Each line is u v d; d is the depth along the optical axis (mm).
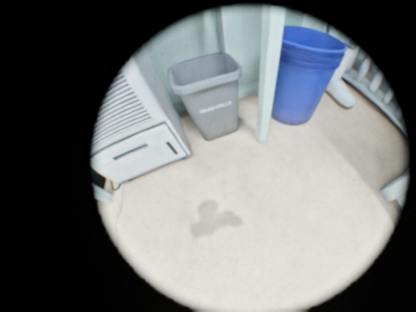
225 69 543
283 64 470
